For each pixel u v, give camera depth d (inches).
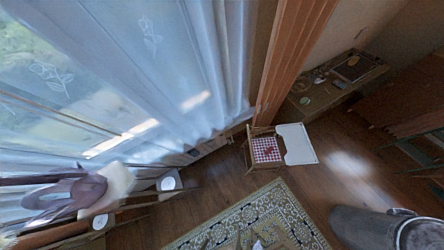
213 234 58.29
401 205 53.62
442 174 51.05
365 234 37.61
